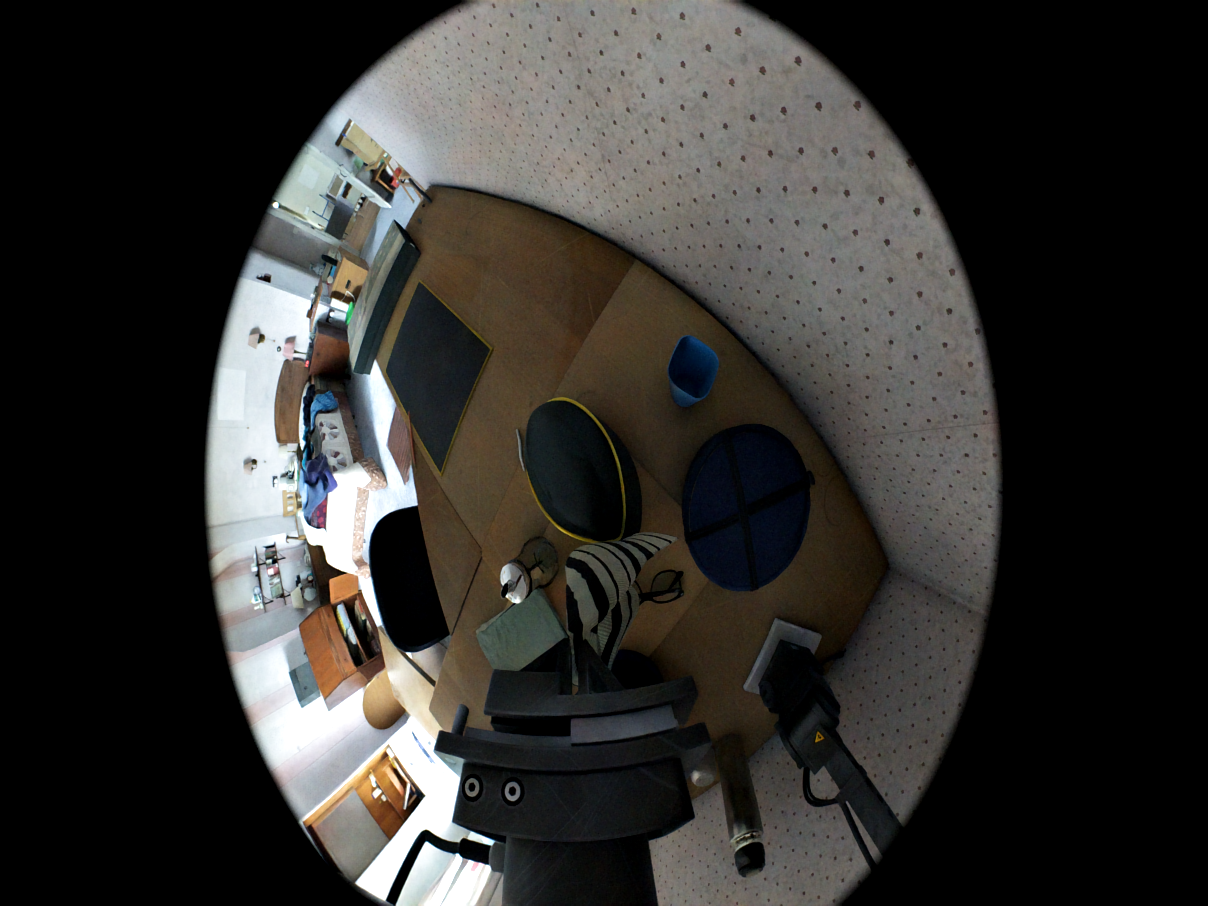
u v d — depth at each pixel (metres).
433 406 0.502
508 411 0.451
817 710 0.184
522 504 0.455
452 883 0.657
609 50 0.076
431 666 1.395
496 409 0.458
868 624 0.282
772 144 0.085
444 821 1.122
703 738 0.059
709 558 0.281
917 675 0.120
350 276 1.416
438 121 0.204
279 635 0.897
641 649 0.413
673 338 0.372
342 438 1.438
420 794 1.182
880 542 0.290
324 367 1.433
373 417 1.666
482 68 0.101
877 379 0.148
